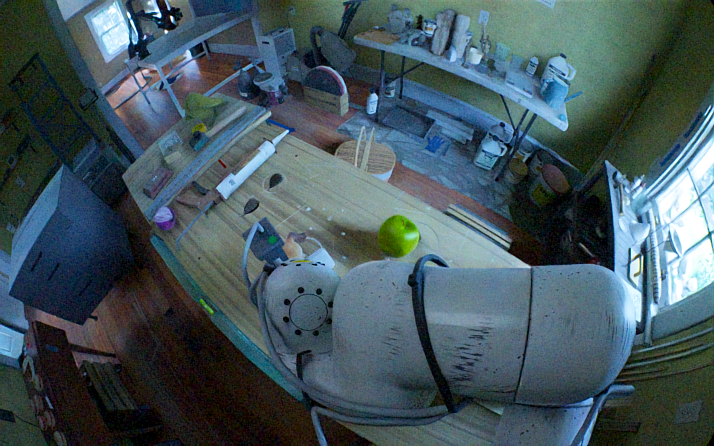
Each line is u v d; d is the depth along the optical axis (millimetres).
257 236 307
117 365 978
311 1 1846
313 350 193
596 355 53
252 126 851
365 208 642
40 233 577
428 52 1279
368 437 373
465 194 1611
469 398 108
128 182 753
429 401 131
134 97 2945
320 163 726
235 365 1118
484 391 88
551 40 980
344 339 142
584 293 70
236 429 926
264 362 416
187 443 834
